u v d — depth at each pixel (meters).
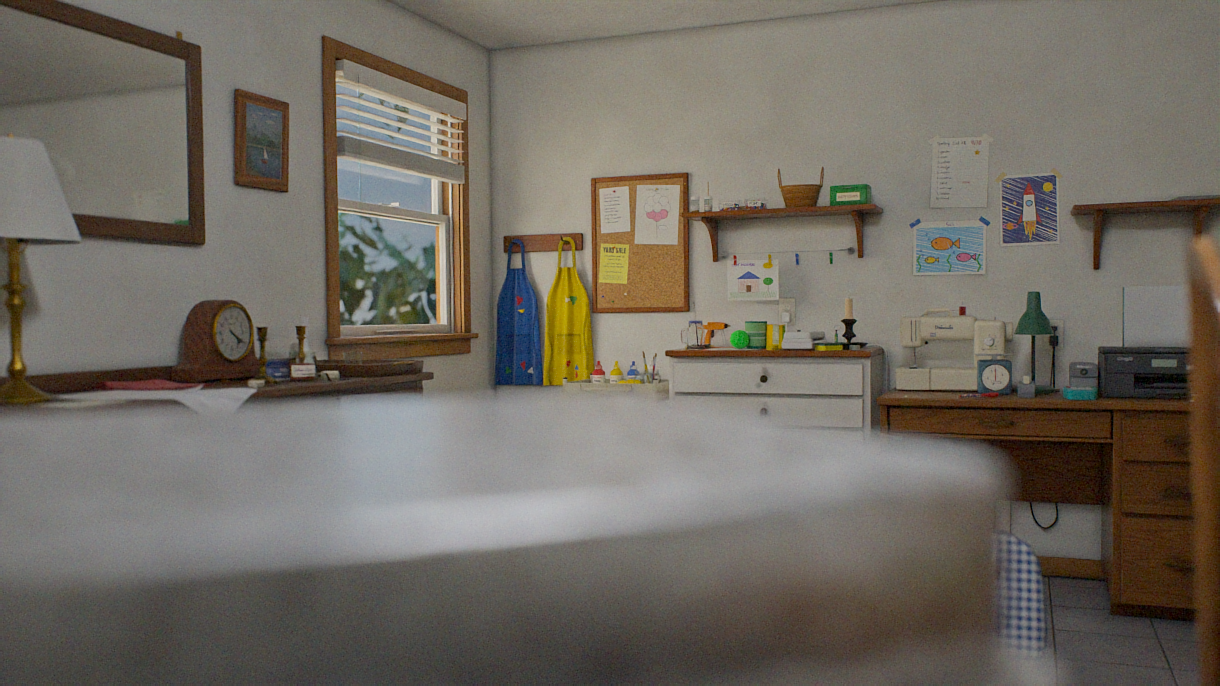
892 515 0.446
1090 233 4.129
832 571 0.432
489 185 5.032
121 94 2.963
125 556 0.329
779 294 4.574
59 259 2.790
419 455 0.549
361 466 0.510
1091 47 4.106
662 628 0.396
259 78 3.518
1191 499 3.480
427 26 4.507
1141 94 4.050
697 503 0.406
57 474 0.494
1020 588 2.560
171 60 3.136
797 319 4.550
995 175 4.246
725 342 4.667
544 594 0.376
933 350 4.353
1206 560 1.119
